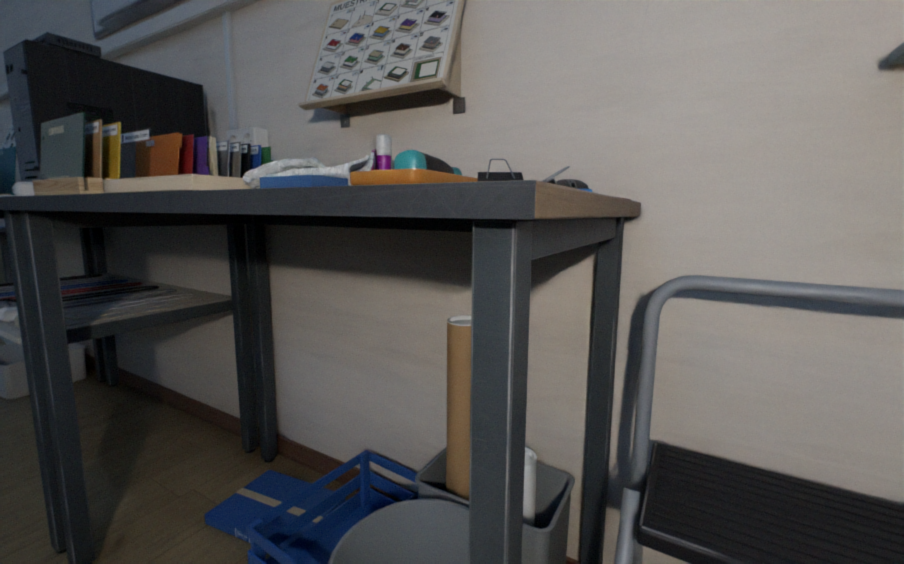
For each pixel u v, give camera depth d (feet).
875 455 2.207
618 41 2.589
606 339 2.623
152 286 5.278
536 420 3.175
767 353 2.392
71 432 3.126
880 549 1.660
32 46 3.415
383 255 3.744
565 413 3.051
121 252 6.332
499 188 0.973
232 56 4.441
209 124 4.826
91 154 2.686
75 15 6.177
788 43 2.188
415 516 2.600
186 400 5.781
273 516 3.196
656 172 2.568
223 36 4.511
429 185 1.069
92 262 6.559
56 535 3.372
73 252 7.254
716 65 2.354
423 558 2.623
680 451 2.315
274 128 4.273
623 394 2.826
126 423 5.510
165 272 5.735
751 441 2.483
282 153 4.257
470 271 3.312
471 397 1.186
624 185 2.669
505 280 1.089
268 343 4.539
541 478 3.089
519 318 1.131
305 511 3.459
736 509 1.864
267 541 2.879
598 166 2.735
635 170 2.626
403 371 3.786
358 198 1.195
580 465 3.040
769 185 2.297
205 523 3.759
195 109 4.538
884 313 2.124
